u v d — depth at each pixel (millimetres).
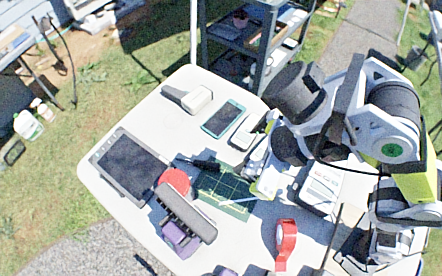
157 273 1112
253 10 1455
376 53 2101
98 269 1105
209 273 490
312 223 544
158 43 2102
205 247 522
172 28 2238
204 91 712
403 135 141
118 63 1950
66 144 1527
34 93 1834
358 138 173
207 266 498
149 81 1768
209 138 676
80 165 633
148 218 557
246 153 650
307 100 199
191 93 709
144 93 1756
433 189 170
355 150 204
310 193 538
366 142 171
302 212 560
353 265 461
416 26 2601
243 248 519
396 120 142
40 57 2368
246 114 719
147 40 2135
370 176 603
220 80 797
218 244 525
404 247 334
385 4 2944
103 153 639
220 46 2050
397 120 146
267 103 243
